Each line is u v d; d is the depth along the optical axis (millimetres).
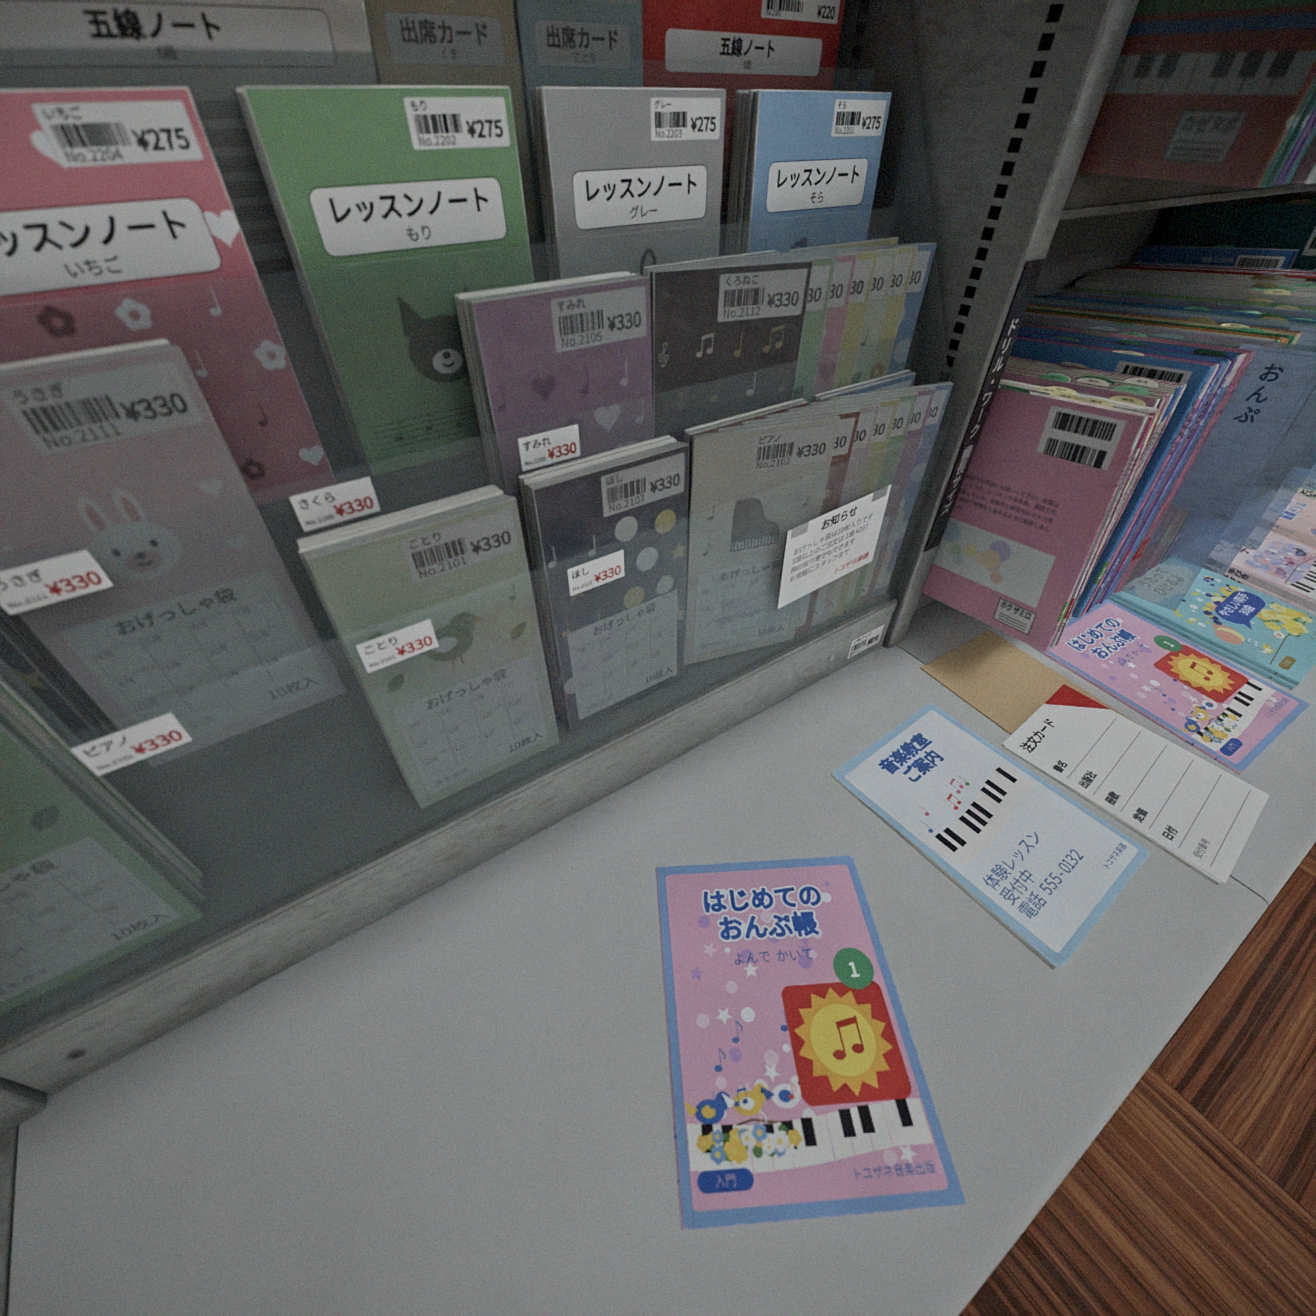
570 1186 340
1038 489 503
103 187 253
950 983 419
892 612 642
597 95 338
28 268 254
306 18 277
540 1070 382
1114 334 582
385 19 309
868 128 438
